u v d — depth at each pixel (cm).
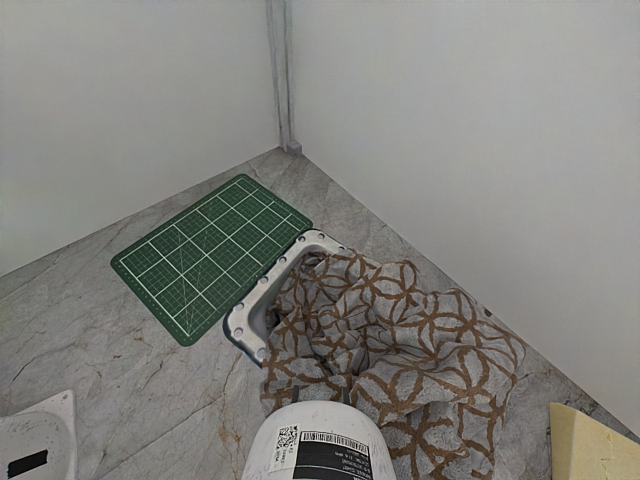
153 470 24.5
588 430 27.1
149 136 34.1
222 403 28.0
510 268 30.2
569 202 21.7
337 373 24.2
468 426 22.1
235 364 30.3
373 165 38.4
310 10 30.7
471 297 38.4
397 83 27.6
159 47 28.1
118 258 36.2
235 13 30.9
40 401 26.5
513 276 30.5
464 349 22.7
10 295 32.1
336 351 26.7
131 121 31.3
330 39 31.0
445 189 30.8
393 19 24.0
